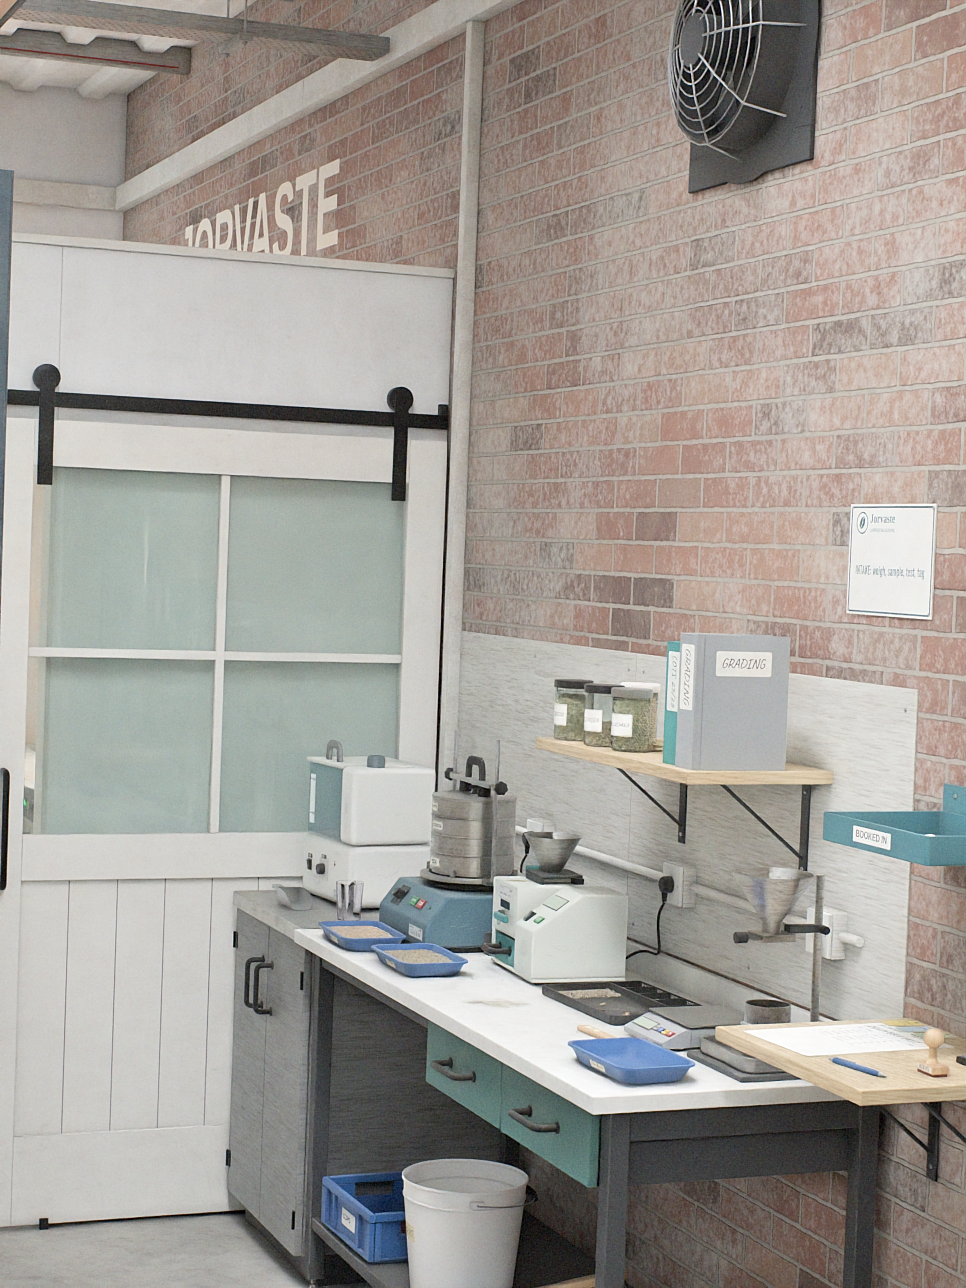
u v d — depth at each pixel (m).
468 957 5.442
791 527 4.752
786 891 4.314
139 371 6.263
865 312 4.500
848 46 4.580
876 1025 4.206
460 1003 4.889
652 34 5.406
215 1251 6.092
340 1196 5.543
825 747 4.600
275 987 5.996
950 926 4.185
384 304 6.504
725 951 4.972
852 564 4.519
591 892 5.174
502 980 5.168
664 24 5.348
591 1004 4.911
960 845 3.825
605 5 5.653
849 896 4.504
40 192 10.260
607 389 5.598
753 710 4.516
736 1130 4.236
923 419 4.301
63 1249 6.060
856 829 4.005
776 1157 4.309
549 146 5.956
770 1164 4.305
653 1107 4.138
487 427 6.314
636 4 5.490
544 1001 4.945
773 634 4.813
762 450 4.873
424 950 5.372
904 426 4.362
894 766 4.363
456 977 5.183
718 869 5.009
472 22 6.375
